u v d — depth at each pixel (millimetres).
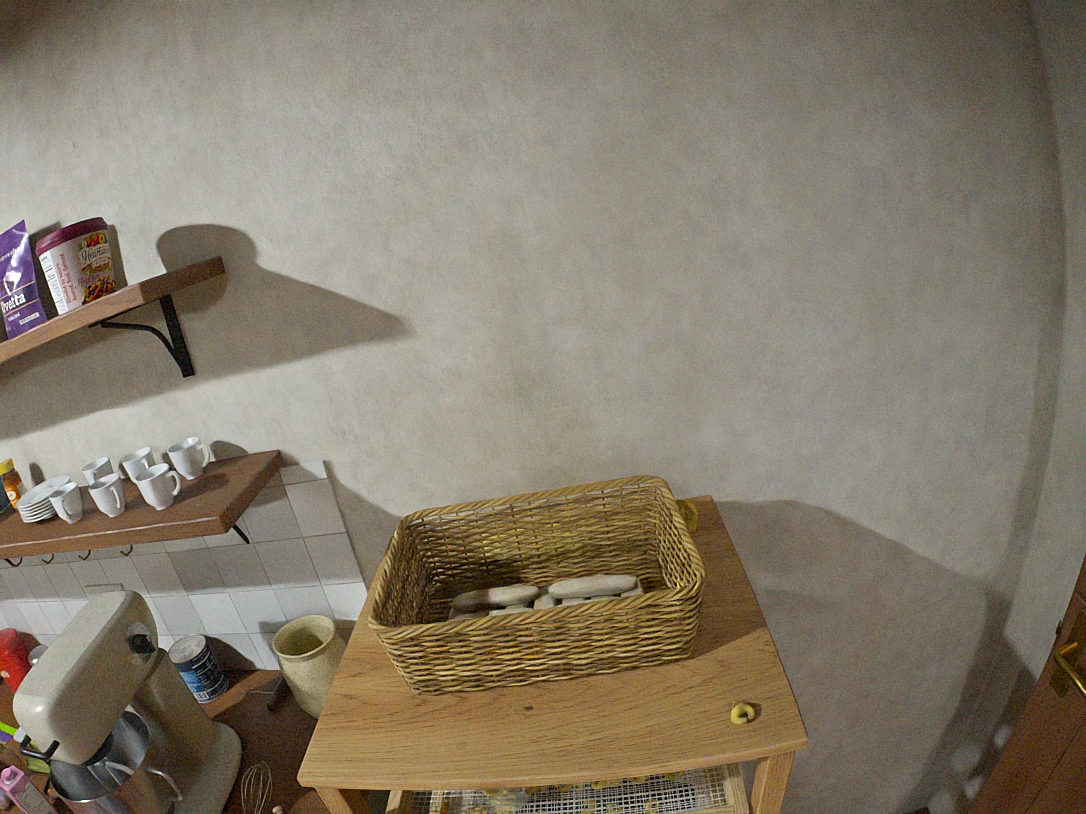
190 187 791
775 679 560
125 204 804
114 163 773
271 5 659
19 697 652
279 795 888
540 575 800
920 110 631
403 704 643
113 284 734
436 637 589
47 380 954
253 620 1130
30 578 1172
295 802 871
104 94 718
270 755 973
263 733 1025
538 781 527
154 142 758
